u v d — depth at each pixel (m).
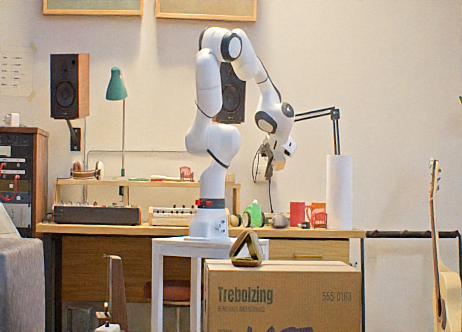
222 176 4.157
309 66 5.312
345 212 4.618
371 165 5.335
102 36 5.214
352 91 5.331
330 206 4.634
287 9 5.306
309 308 2.471
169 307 5.225
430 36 5.376
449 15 5.389
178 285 4.674
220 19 5.206
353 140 5.328
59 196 5.089
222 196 4.163
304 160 5.302
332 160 4.631
